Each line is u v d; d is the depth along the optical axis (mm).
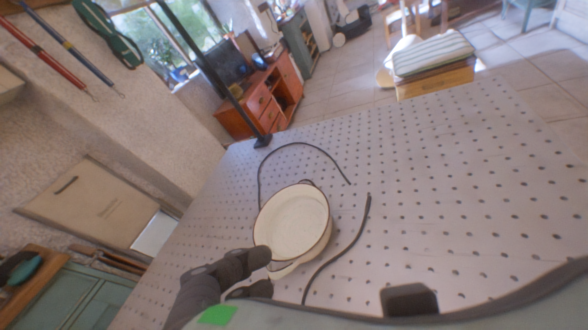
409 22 2283
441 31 2041
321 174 459
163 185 1223
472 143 344
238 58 1794
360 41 3131
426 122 423
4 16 708
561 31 1392
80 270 633
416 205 315
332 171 450
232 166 680
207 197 621
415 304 53
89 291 645
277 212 404
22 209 812
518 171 284
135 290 475
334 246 330
